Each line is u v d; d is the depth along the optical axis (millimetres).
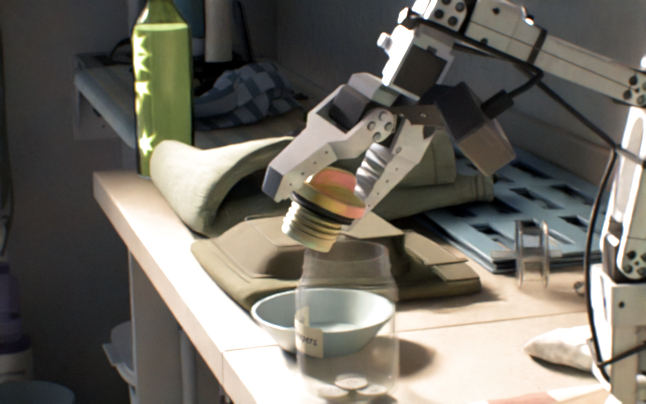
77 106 3175
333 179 1044
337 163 1705
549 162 1990
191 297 1496
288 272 1468
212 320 1428
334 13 2883
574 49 1037
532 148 2037
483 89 2229
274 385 1266
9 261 3229
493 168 1002
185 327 1499
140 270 2045
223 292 1510
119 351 2606
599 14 1862
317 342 1206
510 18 1025
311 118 1045
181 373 2092
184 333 2025
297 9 3118
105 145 3232
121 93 2689
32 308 3264
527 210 1735
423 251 1557
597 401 1179
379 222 1540
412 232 1636
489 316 1428
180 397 2099
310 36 3045
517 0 2089
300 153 1026
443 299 1479
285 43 3225
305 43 3083
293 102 2496
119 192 1906
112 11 3176
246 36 2784
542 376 1277
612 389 1099
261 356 1333
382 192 1073
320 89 2705
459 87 998
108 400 3354
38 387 3083
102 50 3188
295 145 1033
